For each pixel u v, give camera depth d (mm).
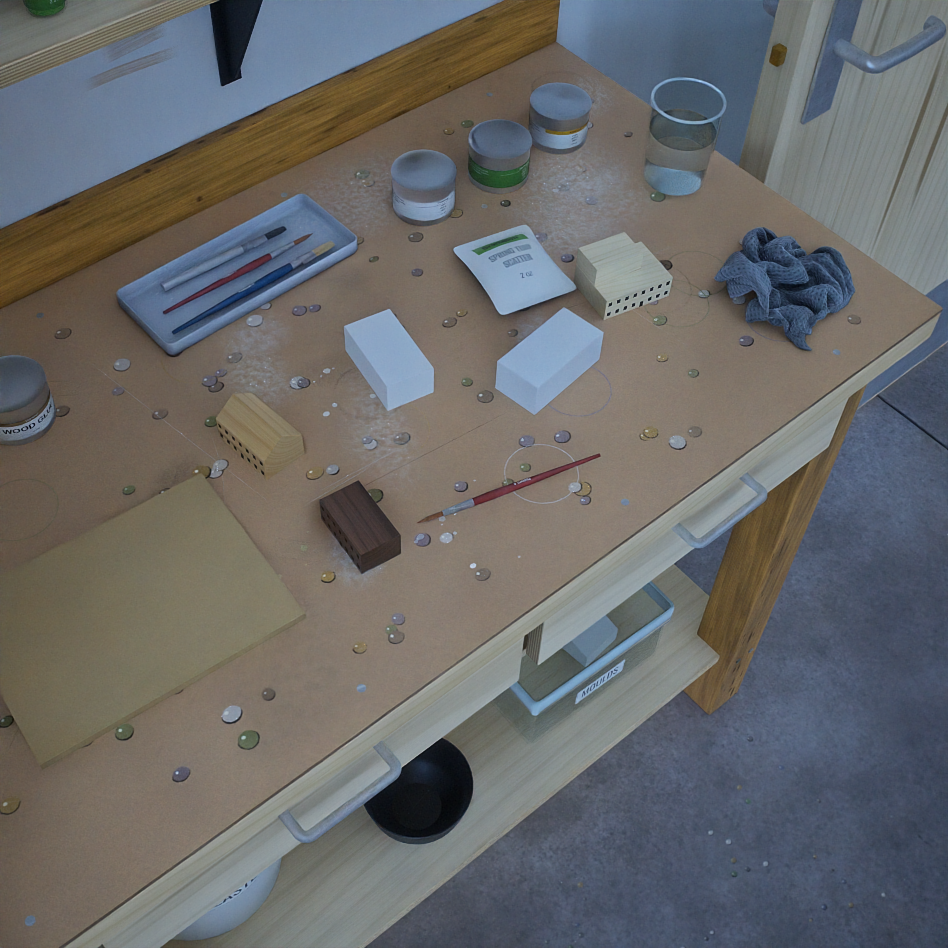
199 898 1057
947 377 2479
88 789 967
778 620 2126
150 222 1337
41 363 1234
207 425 1192
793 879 1852
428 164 1360
